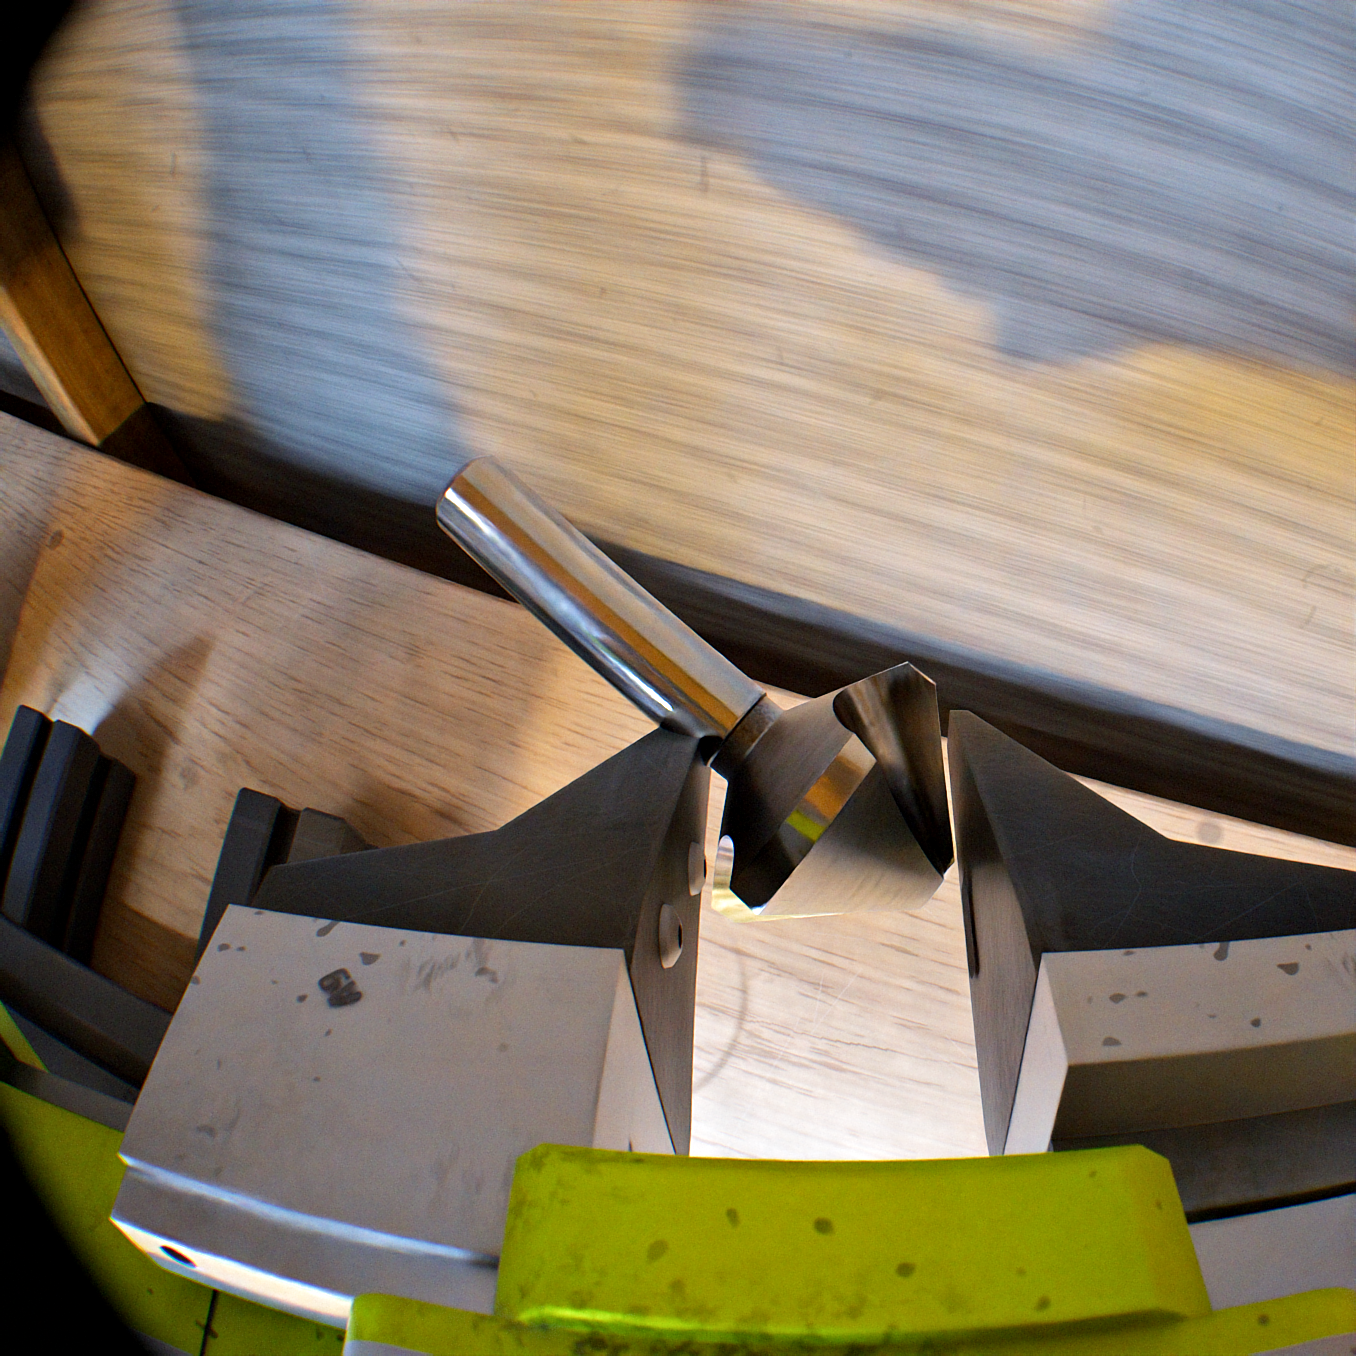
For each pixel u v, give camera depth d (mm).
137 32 154
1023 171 175
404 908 72
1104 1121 70
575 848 86
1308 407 207
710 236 204
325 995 59
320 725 265
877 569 302
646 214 201
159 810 238
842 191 187
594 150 187
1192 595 275
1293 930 83
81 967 170
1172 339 202
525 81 172
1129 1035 68
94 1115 53
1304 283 180
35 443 290
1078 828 100
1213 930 82
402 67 170
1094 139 165
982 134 170
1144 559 267
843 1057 249
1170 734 345
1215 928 82
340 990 60
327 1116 50
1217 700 319
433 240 218
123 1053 163
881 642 339
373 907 71
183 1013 53
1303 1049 69
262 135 189
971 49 154
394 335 254
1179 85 152
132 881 224
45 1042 145
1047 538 269
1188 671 308
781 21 155
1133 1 140
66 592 263
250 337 269
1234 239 176
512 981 65
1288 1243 54
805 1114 240
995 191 180
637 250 211
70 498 282
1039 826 100
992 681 343
